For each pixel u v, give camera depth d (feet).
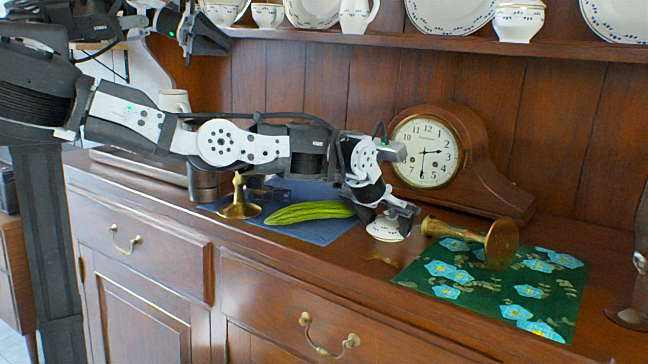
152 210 3.171
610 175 2.965
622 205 2.965
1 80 1.497
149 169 3.500
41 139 1.614
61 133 1.665
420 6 3.278
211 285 3.112
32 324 5.382
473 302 2.067
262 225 2.767
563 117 3.043
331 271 2.364
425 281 2.224
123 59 5.816
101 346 4.324
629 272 2.441
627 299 2.174
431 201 3.197
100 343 4.322
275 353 2.909
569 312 2.030
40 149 2.083
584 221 3.114
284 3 3.916
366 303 2.401
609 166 2.957
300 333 2.663
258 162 1.923
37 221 2.196
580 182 3.073
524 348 1.868
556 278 2.324
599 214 3.052
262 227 2.746
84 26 2.939
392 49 3.618
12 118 1.528
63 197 2.196
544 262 2.489
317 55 4.028
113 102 1.689
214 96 4.880
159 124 1.762
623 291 2.244
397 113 3.719
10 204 5.042
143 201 3.203
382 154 2.431
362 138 2.218
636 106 2.803
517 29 2.567
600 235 2.909
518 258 2.519
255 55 4.430
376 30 3.659
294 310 2.647
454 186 3.100
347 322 2.437
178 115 1.953
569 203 3.141
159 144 1.742
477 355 2.068
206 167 1.954
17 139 1.916
